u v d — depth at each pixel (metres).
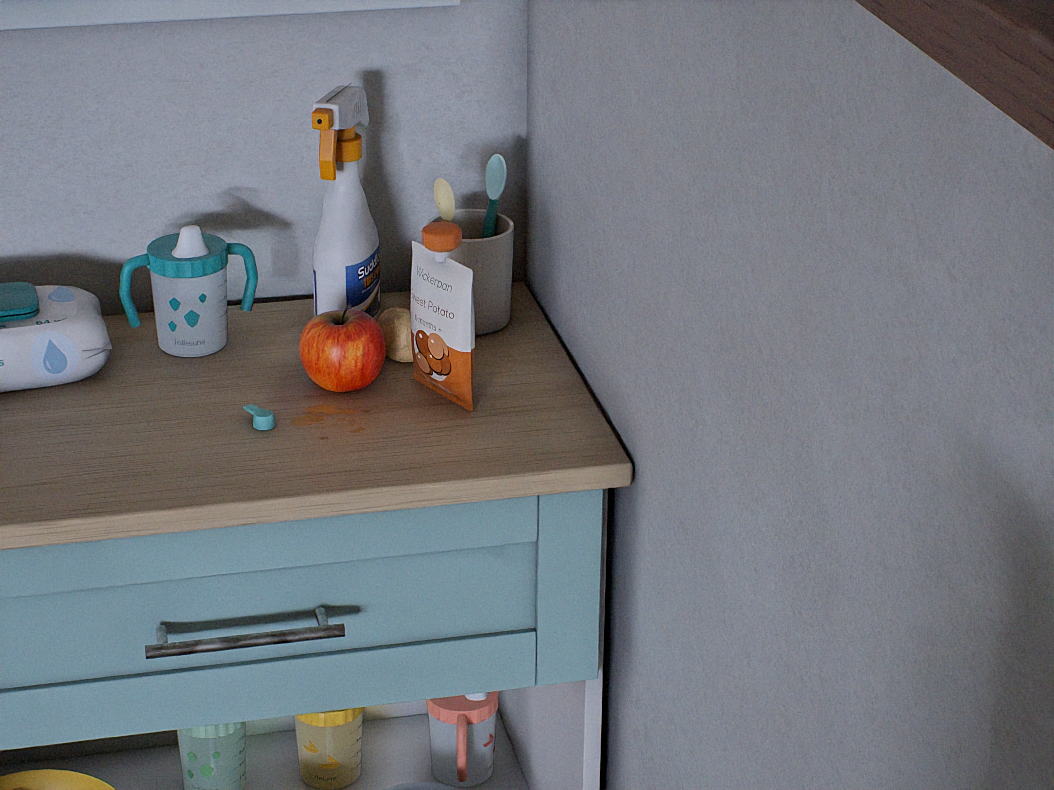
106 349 1.913
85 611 1.753
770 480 1.457
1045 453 1.045
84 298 1.942
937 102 1.133
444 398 1.894
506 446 1.814
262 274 2.083
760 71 1.402
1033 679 1.081
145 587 1.756
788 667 1.455
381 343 1.891
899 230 1.199
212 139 2.016
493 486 1.767
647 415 1.746
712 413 1.572
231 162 2.030
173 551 1.740
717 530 1.586
